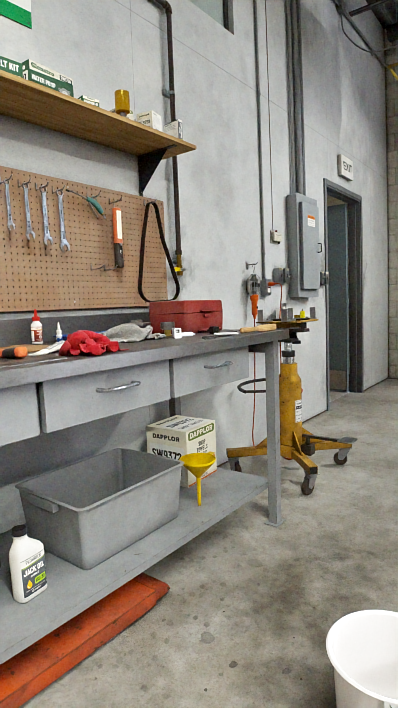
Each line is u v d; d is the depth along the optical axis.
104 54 2.050
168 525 1.714
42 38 1.797
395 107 5.383
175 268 2.388
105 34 2.049
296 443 2.630
